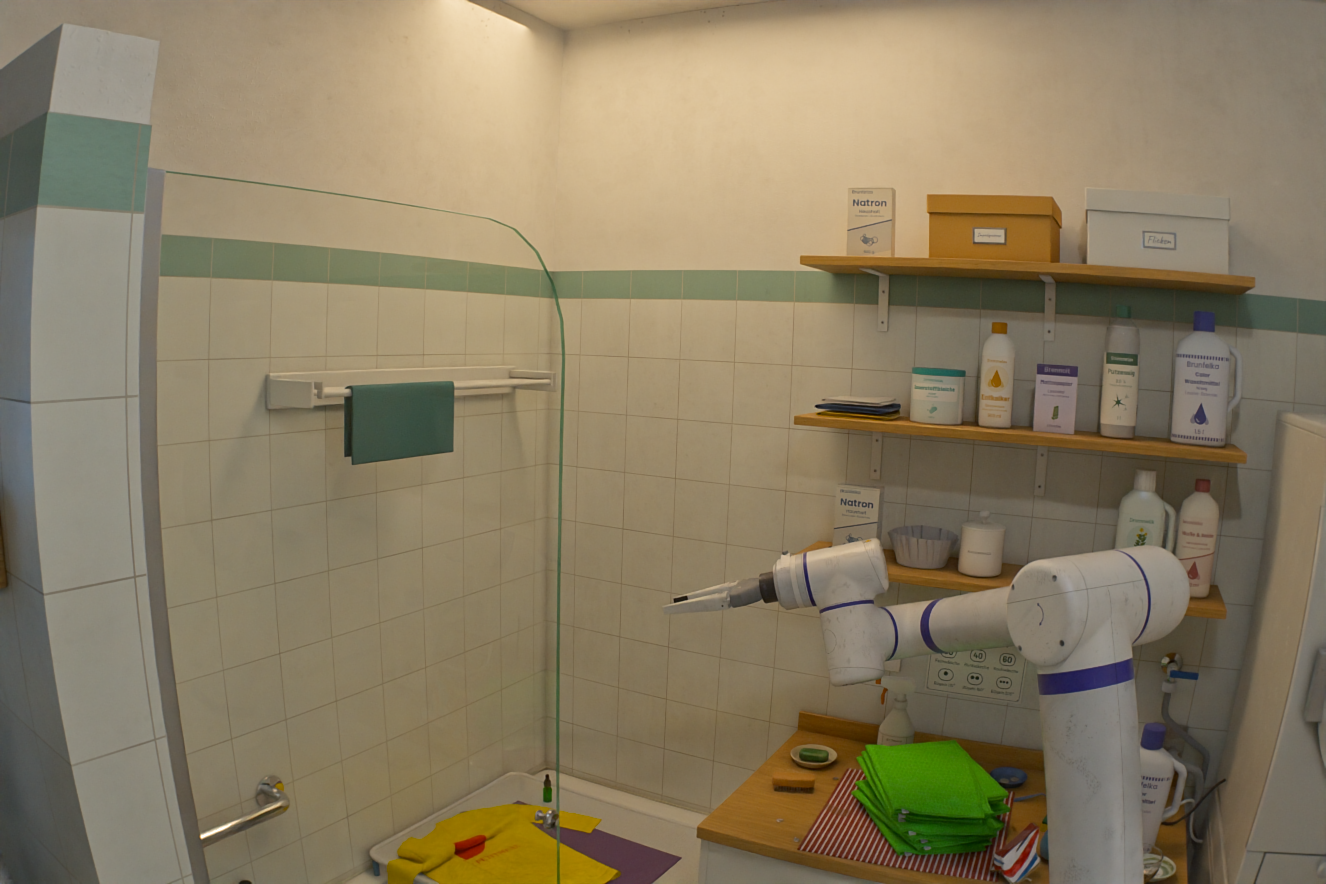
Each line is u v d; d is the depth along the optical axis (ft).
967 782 5.494
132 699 2.205
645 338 7.790
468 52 6.886
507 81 7.360
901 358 6.731
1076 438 5.479
